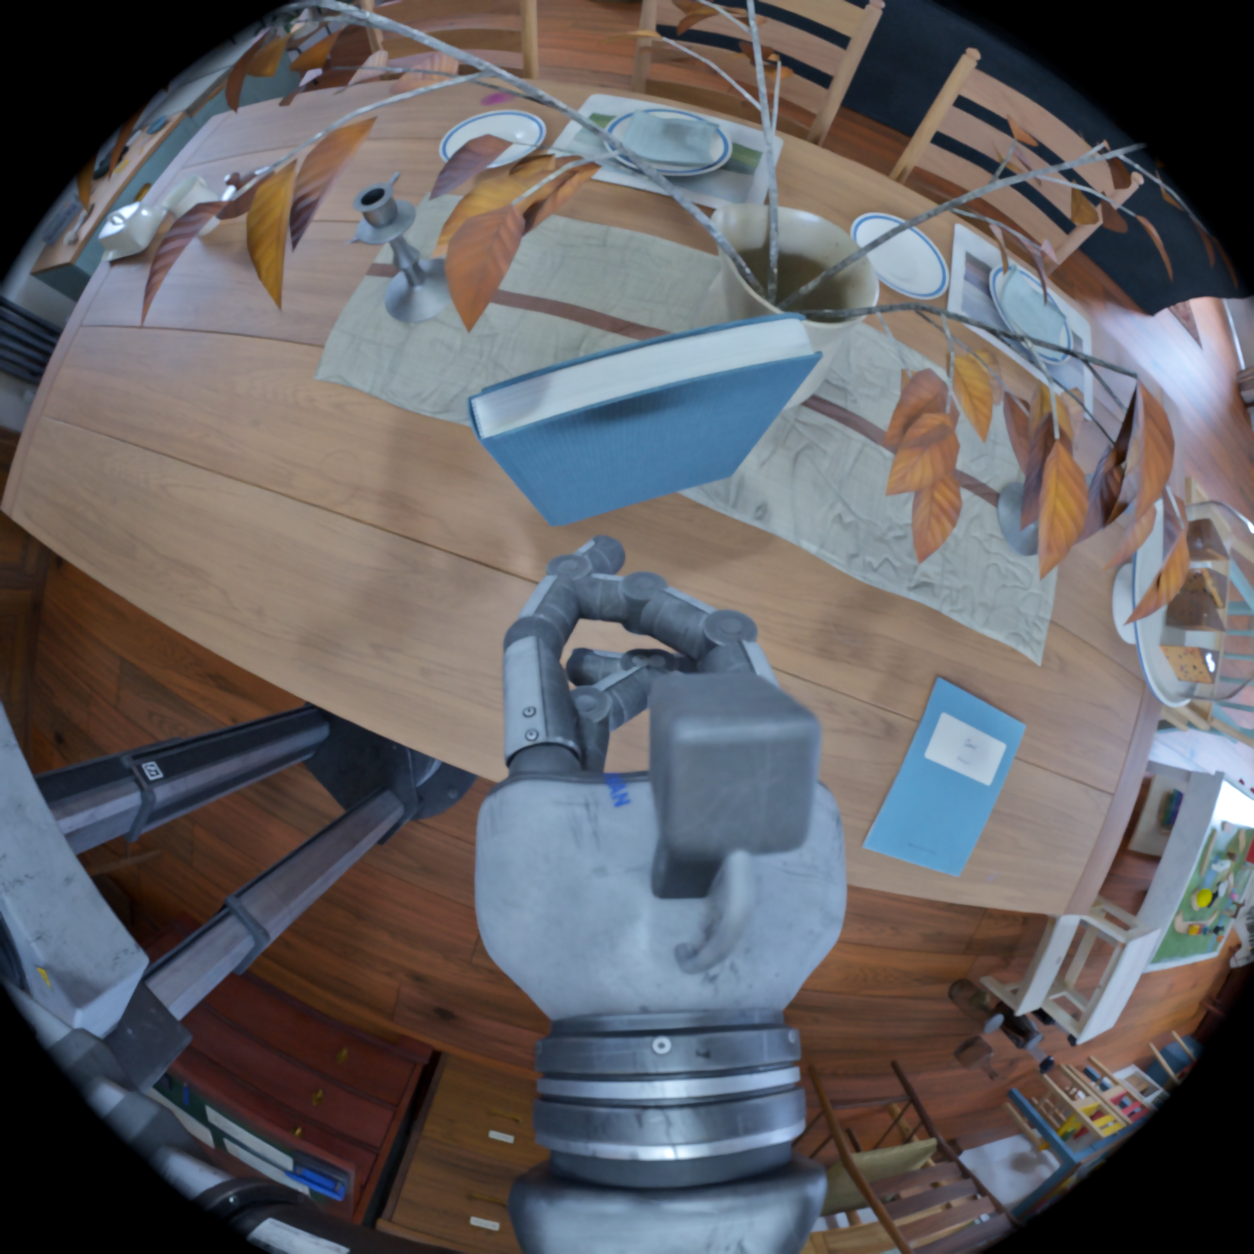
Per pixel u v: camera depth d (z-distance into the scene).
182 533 0.486
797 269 0.367
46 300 0.829
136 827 0.496
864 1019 1.309
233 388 0.485
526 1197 0.052
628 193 0.496
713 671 0.154
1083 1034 0.831
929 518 0.255
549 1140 0.068
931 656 0.515
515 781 0.115
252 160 0.472
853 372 0.507
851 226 0.506
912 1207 0.603
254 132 0.469
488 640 0.501
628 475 0.388
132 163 0.665
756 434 0.365
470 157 0.182
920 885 0.520
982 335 0.508
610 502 0.462
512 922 0.102
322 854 0.747
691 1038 0.075
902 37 0.750
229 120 0.463
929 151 0.557
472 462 0.497
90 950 0.172
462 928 1.263
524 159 0.186
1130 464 0.142
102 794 0.428
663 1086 0.069
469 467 0.497
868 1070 1.316
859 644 0.512
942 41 0.674
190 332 0.479
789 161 0.502
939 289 0.492
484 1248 0.569
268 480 0.489
